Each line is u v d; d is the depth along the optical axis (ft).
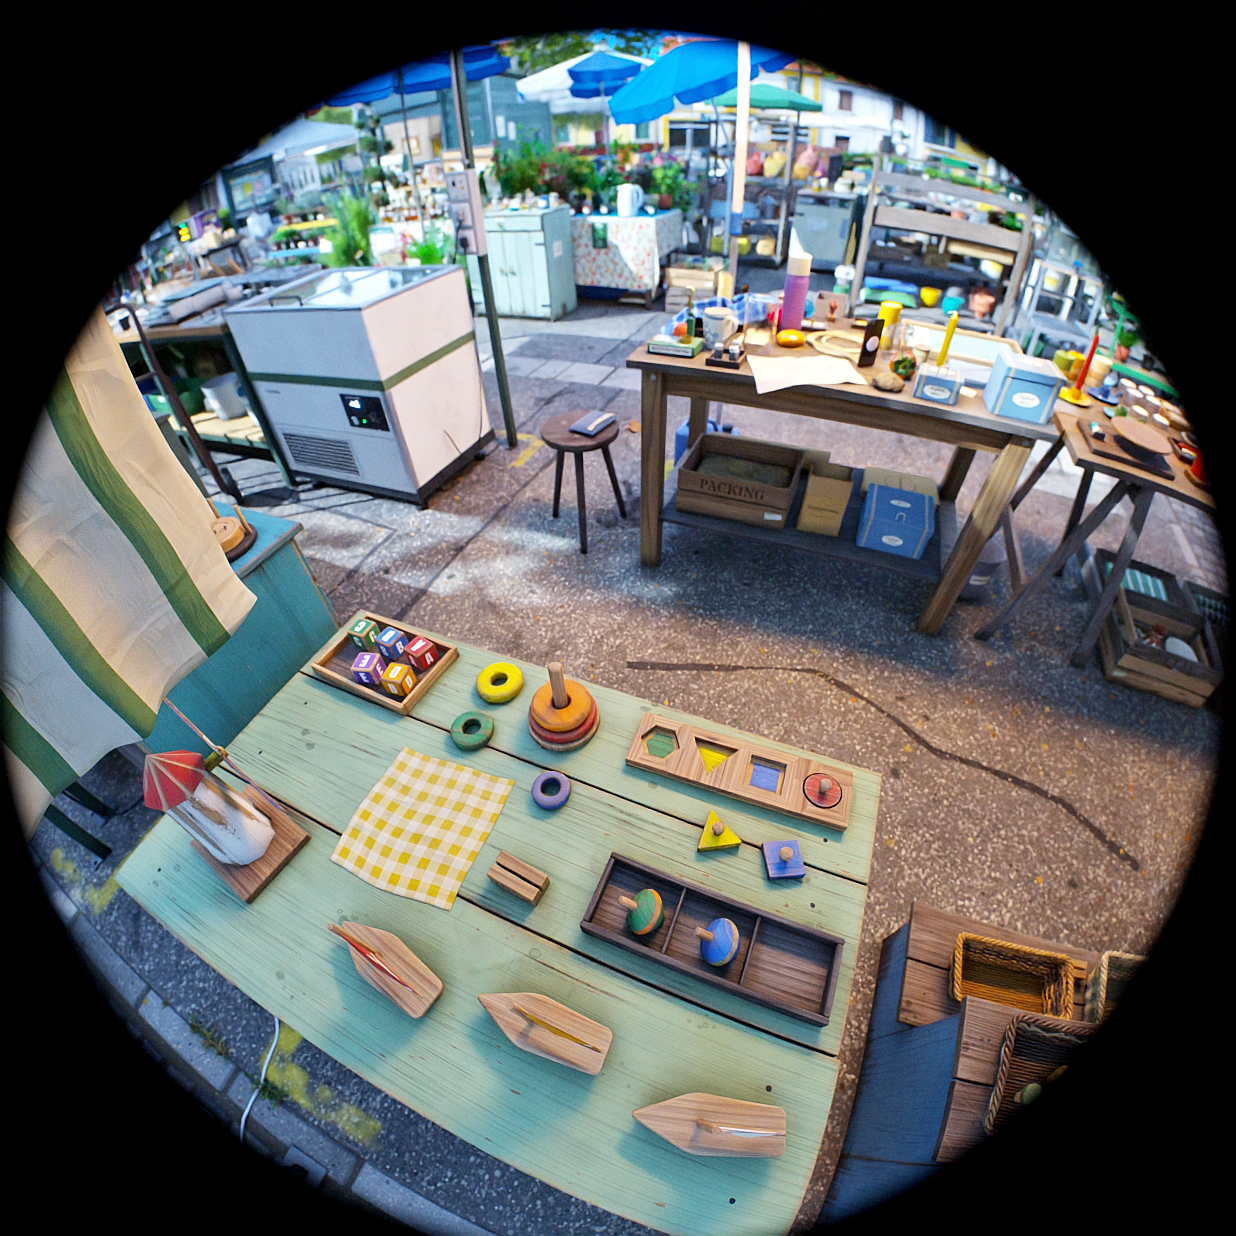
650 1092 1.731
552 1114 1.691
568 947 2.097
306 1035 1.850
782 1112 1.588
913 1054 2.684
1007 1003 2.829
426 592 6.860
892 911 4.061
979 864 4.256
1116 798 4.532
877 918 4.034
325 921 2.155
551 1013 1.833
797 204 16.785
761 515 6.117
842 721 5.311
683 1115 1.602
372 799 2.544
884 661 5.816
